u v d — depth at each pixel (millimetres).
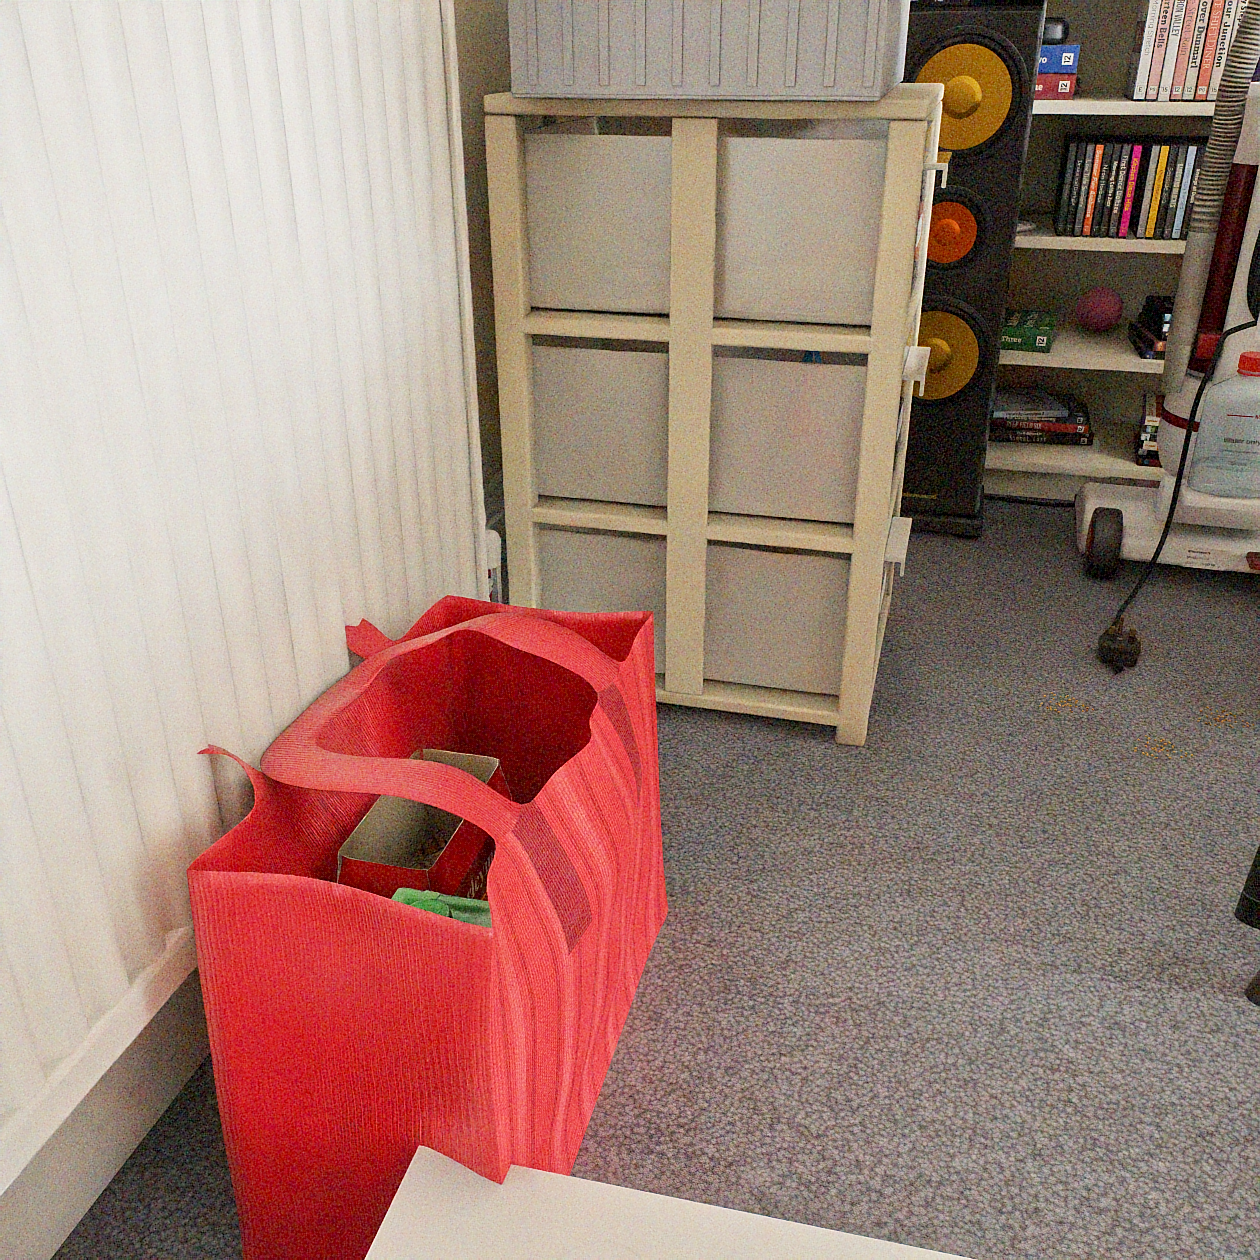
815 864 1059
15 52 497
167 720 662
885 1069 850
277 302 720
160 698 655
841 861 1063
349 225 779
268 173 690
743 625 1337
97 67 549
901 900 1015
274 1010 635
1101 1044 870
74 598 569
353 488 827
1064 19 1804
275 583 742
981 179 1526
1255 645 1432
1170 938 971
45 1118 590
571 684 916
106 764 606
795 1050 866
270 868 688
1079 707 1303
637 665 848
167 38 588
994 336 1603
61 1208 724
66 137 533
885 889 1028
